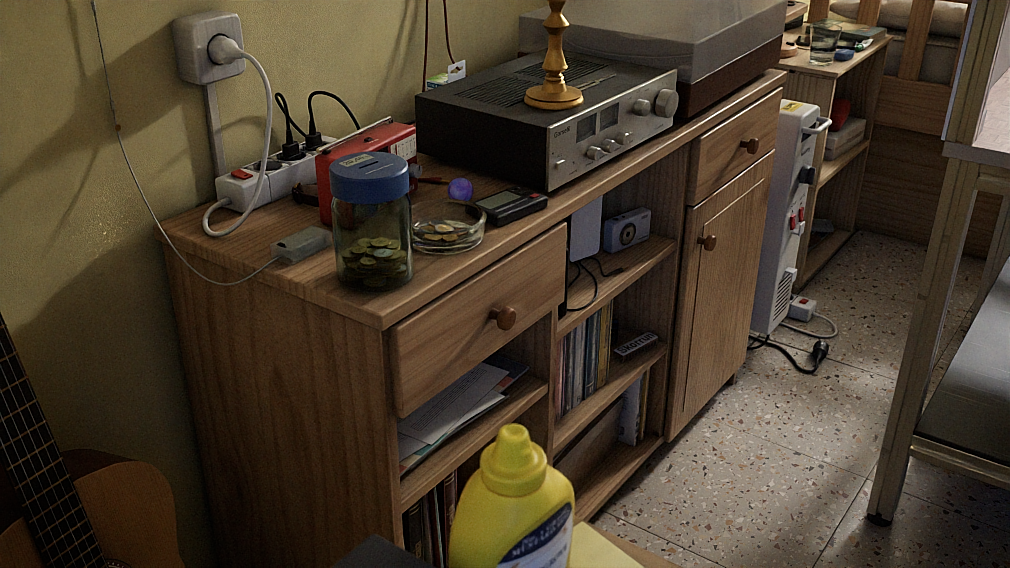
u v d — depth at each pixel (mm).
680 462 2026
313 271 1177
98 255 1259
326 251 1225
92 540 1080
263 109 1416
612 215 1828
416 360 1157
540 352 1487
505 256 1271
